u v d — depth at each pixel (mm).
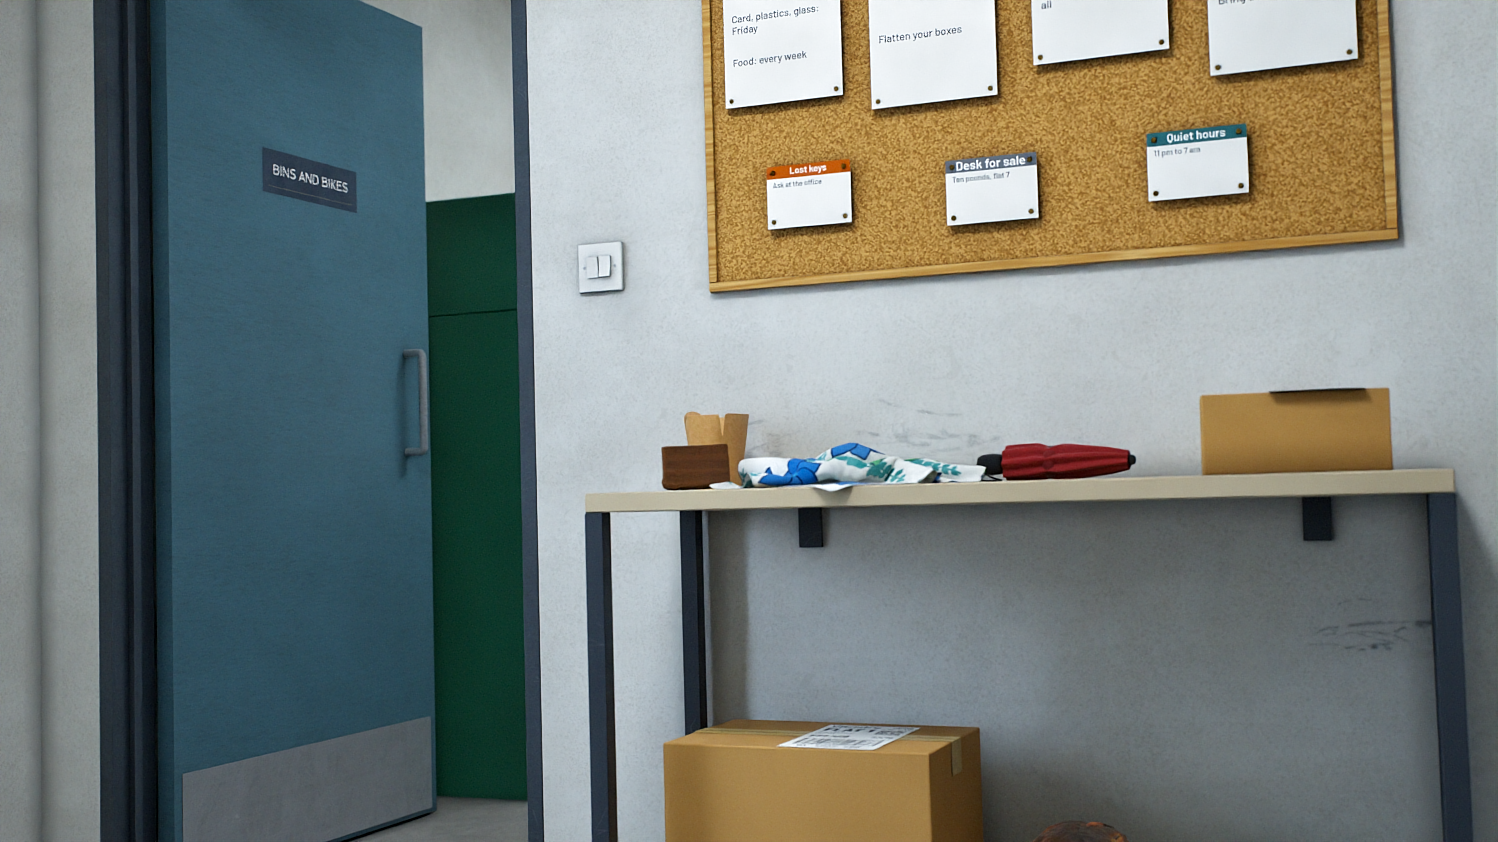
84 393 3341
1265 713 2479
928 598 2677
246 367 3616
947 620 2664
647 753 2852
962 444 2665
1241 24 2504
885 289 2722
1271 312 2495
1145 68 2569
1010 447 2536
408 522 4141
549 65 2970
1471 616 2379
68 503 3346
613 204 2913
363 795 3925
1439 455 2402
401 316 4152
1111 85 2588
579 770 2900
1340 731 2439
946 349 2680
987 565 2643
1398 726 2410
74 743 3319
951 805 2408
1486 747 2366
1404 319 2426
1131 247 2568
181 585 3406
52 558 3357
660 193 2880
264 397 3666
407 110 4216
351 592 3919
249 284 3637
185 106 3479
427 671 4188
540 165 2970
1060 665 2594
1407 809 2402
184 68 3482
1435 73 2422
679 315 2858
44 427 3376
